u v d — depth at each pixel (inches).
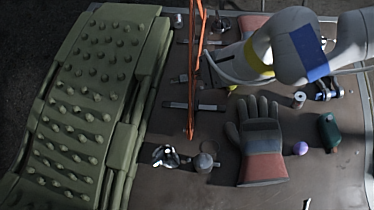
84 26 30.99
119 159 18.15
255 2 79.54
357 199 14.75
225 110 25.49
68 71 25.30
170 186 19.15
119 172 17.25
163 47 30.85
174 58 31.29
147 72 25.54
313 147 21.49
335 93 25.17
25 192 13.13
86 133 19.80
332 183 17.32
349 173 17.65
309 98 26.15
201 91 27.62
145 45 28.39
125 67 26.00
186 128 21.97
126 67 26.00
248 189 18.72
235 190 18.75
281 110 25.32
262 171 19.04
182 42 32.98
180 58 31.28
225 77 17.73
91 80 24.56
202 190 18.87
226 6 78.38
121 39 29.12
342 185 16.62
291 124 23.92
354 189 15.67
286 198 17.22
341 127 22.72
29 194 13.05
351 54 11.99
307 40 12.60
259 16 34.69
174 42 33.33
